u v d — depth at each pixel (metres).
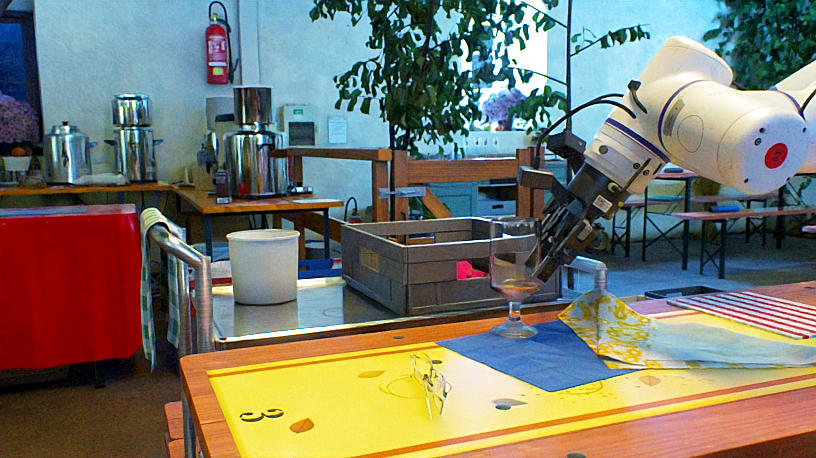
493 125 6.887
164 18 5.350
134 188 4.618
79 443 2.541
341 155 3.878
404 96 3.191
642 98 0.921
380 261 1.234
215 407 0.754
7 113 4.982
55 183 4.812
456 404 0.753
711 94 0.837
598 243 6.593
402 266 1.139
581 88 6.795
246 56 5.537
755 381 0.815
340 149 3.889
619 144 0.928
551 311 1.221
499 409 0.737
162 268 1.239
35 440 2.574
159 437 2.581
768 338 0.987
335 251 5.365
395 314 1.189
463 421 0.707
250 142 3.816
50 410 2.861
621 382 0.815
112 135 4.977
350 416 0.724
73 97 5.179
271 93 3.917
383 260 1.220
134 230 3.062
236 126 4.283
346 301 1.290
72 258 2.987
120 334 3.083
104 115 5.271
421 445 0.653
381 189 3.408
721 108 0.809
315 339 1.067
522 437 0.668
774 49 6.979
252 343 1.032
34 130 5.160
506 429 0.687
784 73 6.887
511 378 0.833
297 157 4.938
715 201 6.634
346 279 1.427
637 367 0.861
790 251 6.562
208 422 0.714
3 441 2.571
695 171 1.137
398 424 0.702
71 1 5.108
